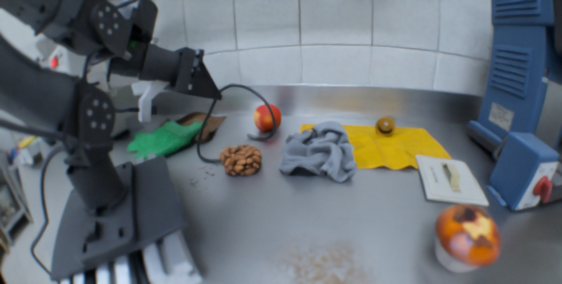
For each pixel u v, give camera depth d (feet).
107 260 0.338
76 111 0.370
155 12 0.738
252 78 1.881
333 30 1.553
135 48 0.654
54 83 0.272
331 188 0.895
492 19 0.865
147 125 1.870
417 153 1.132
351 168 0.949
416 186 0.848
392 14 1.387
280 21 1.598
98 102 0.447
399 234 0.611
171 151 1.222
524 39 0.614
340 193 0.858
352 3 1.420
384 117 1.341
